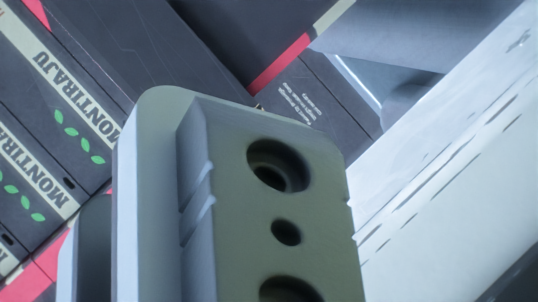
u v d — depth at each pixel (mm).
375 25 794
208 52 556
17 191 2712
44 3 546
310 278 118
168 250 123
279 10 564
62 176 2722
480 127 360
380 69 1070
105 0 549
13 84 2691
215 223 117
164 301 119
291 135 131
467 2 632
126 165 132
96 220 145
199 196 122
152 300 118
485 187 360
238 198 121
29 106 2700
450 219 359
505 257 363
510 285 355
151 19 552
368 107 2754
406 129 405
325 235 122
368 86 1070
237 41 563
